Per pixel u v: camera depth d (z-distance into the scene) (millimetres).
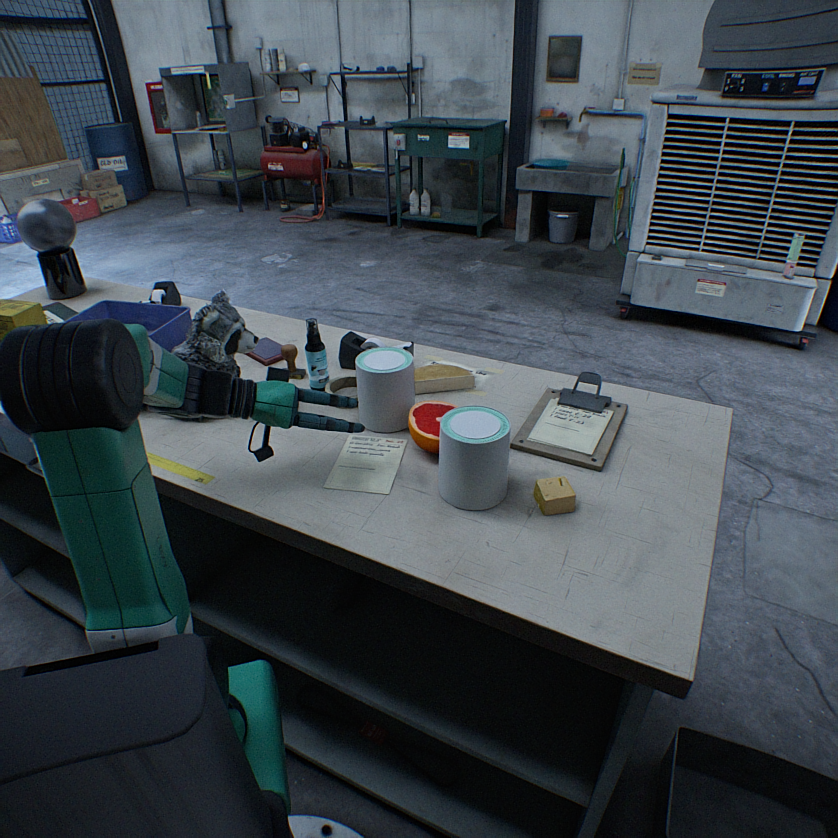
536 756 974
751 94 2769
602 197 4564
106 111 6995
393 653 1152
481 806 1244
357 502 869
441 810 1240
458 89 5141
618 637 662
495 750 986
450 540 798
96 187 6363
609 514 835
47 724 409
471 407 862
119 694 431
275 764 704
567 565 756
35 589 1782
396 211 5610
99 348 473
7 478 1718
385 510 852
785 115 2770
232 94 5697
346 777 1305
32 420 479
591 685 1083
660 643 654
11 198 5951
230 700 772
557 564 757
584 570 748
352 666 1130
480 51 4891
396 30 5115
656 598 707
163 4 6049
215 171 6478
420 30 5022
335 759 1340
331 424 848
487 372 1201
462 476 816
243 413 831
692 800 1304
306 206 6128
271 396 820
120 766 407
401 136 4992
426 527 820
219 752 455
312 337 1091
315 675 1122
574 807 1234
